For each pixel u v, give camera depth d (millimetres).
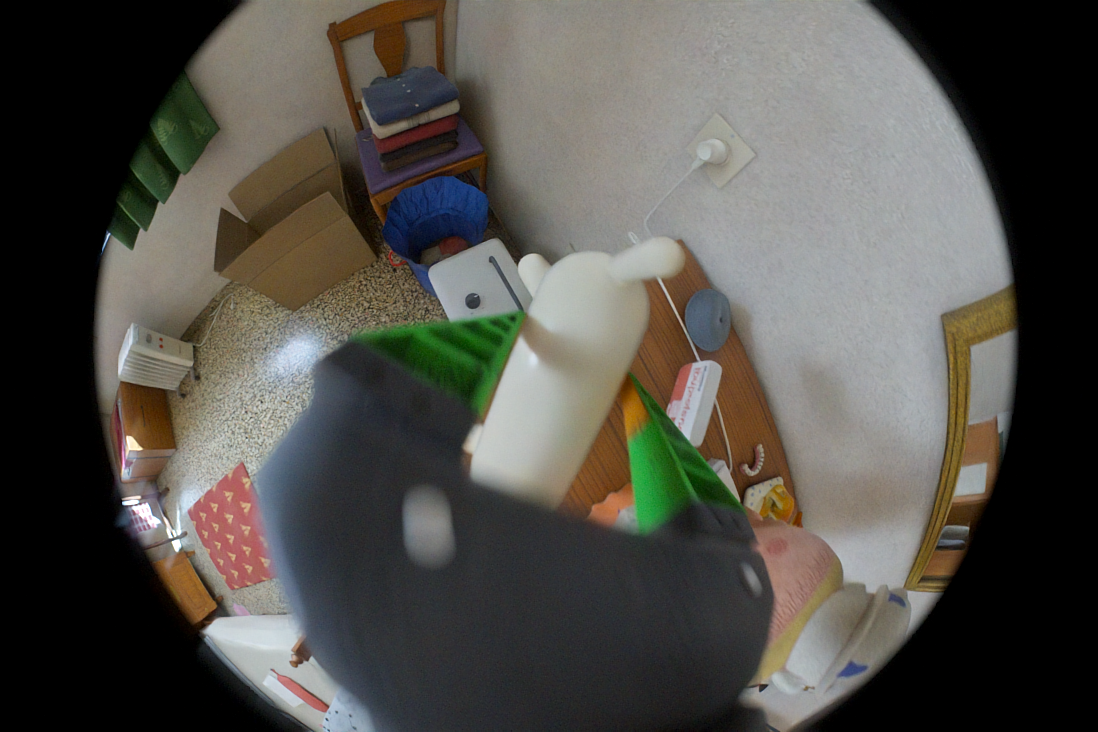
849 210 165
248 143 372
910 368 140
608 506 275
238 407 717
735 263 354
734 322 407
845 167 142
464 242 1027
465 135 760
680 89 256
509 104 602
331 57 354
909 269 117
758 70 153
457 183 765
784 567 90
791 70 121
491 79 587
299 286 810
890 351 168
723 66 184
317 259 780
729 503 75
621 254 102
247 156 409
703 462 91
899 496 144
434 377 69
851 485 249
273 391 806
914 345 130
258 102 278
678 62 225
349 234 802
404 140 577
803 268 257
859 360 217
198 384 621
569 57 352
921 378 123
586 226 644
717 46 167
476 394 58
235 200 481
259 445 724
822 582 63
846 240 185
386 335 56
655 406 121
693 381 312
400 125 522
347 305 979
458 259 655
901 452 153
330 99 508
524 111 571
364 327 983
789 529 120
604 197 533
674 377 350
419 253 989
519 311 132
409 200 748
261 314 843
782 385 359
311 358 893
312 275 824
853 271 191
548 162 625
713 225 355
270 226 717
